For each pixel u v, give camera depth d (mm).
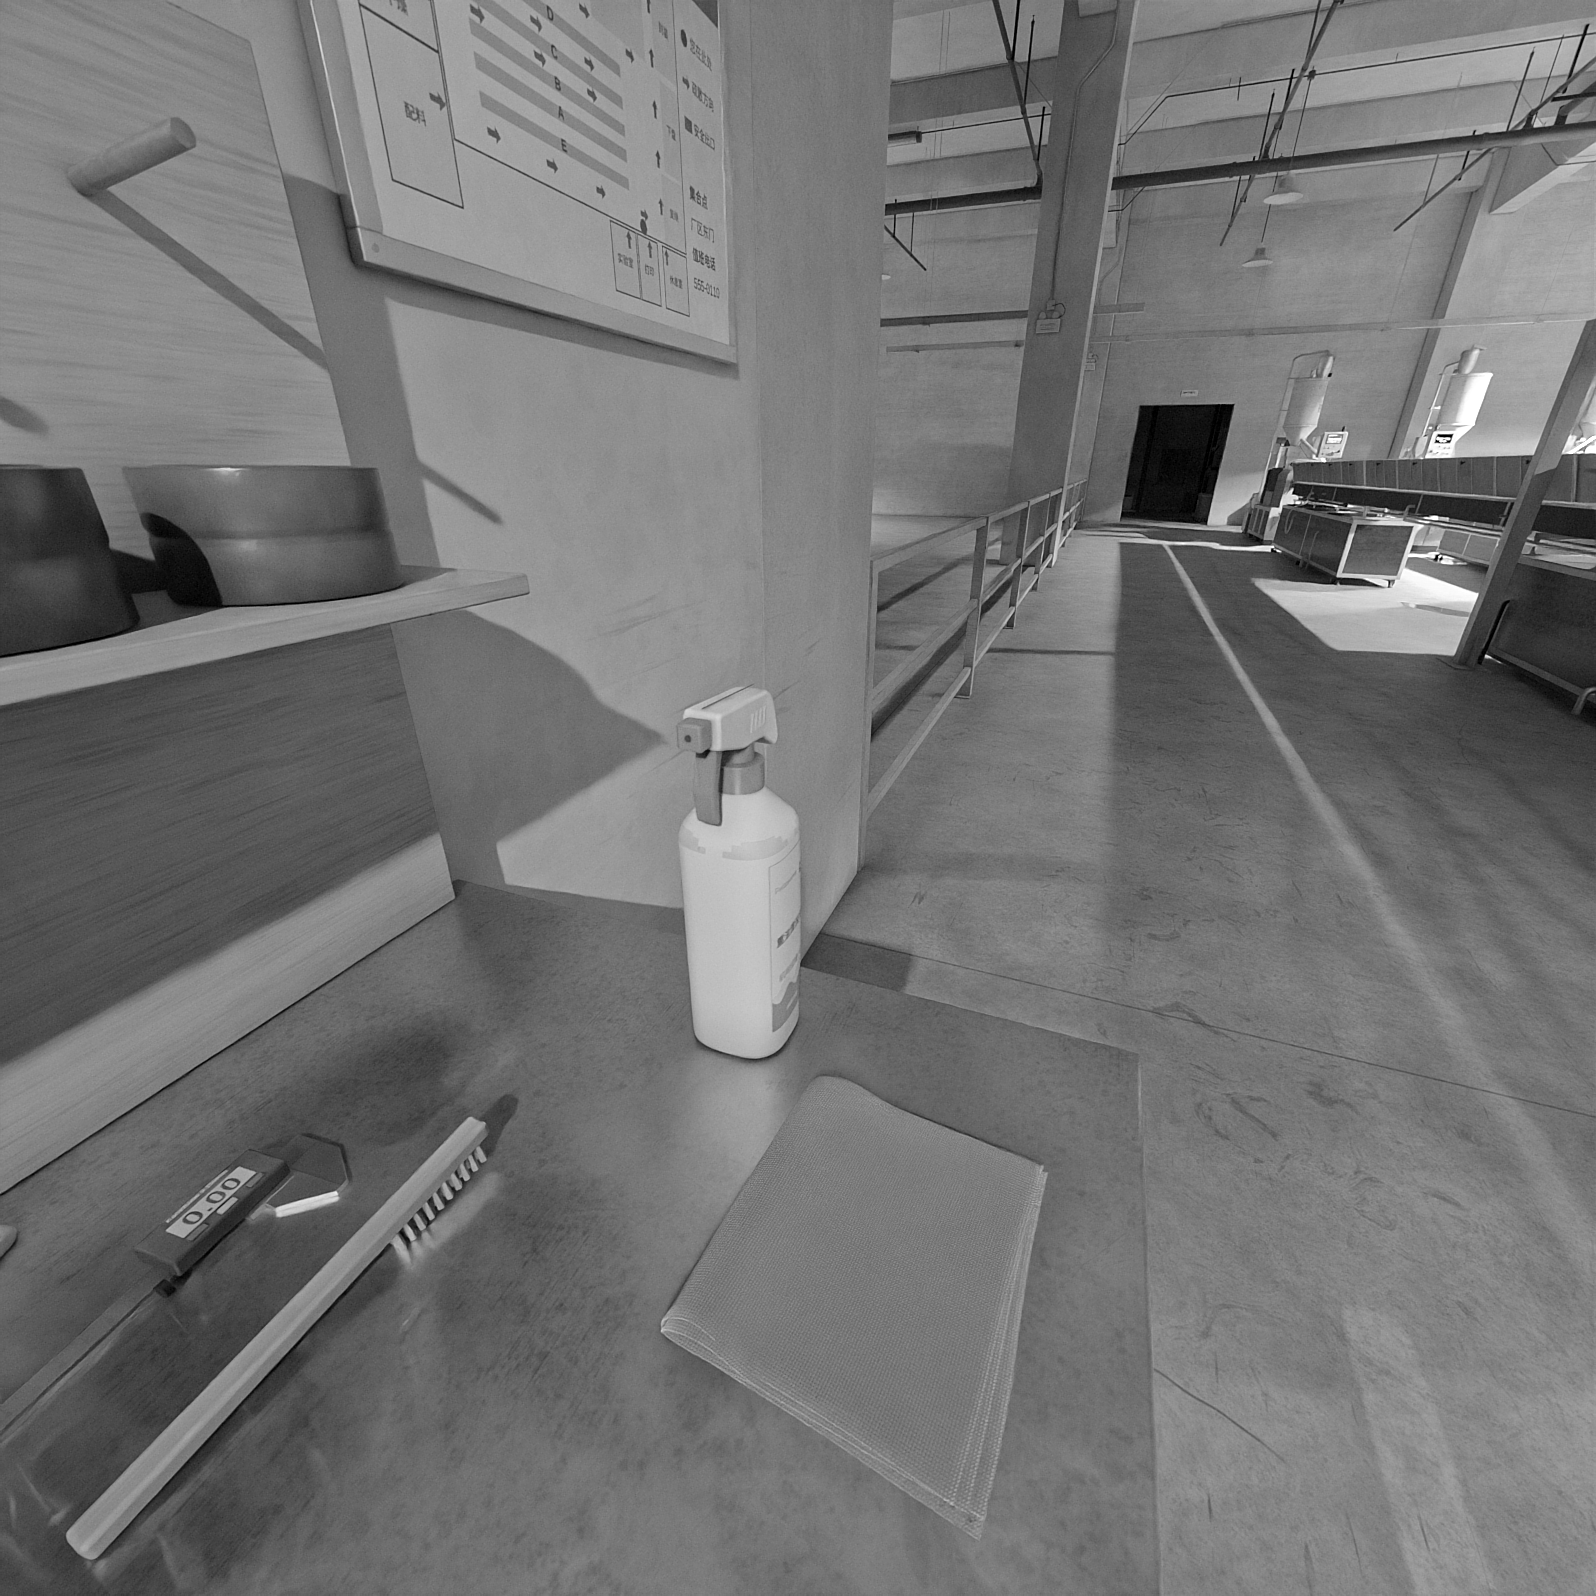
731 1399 325
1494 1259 1233
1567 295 13788
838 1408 318
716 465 1118
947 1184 417
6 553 279
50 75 360
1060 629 6017
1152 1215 1302
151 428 420
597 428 851
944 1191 413
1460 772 3224
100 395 397
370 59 534
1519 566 4771
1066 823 2735
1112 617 6516
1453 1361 1092
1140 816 2794
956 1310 355
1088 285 8412
